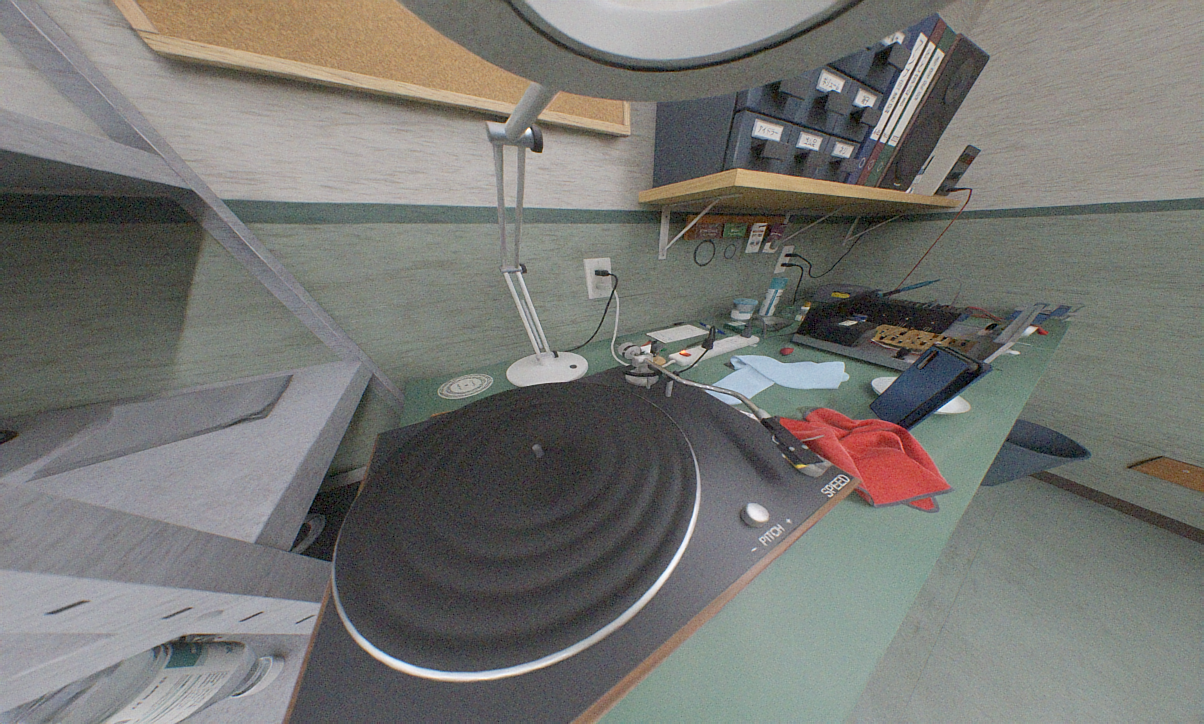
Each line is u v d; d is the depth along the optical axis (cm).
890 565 22.6
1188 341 67.7
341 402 34.4
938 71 47.5
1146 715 50.4
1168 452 75.7
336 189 34.7
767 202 59.3
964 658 57.6
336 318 42.7
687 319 89.2
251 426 29.5
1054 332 71.1
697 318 91.7
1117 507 86.3
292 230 35.0
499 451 24.6
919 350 59.2
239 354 39.6
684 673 17.3
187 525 19.2
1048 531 81.2
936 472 29.2
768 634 18.9
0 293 27.7
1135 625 61.7
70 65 22.7
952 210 89.4
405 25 29.0
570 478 21.7
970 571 72.2
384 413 56.3
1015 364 55.1
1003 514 86.3
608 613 13.8
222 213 29.6
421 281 45.5
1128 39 60.0
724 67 12.1
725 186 38.6
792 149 41.6
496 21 9.3
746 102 33.7
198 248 32.2
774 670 17.4
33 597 10.8
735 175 36.8
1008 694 53.0
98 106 24.2
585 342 72.6
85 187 25.2
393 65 30.2
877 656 17.8
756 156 39.1
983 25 72.7
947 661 57.3
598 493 20.3
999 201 81.5
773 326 80.0
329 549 38.8
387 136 34.2
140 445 26.3
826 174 49.1
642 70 14.3
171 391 37.1
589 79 12.8
